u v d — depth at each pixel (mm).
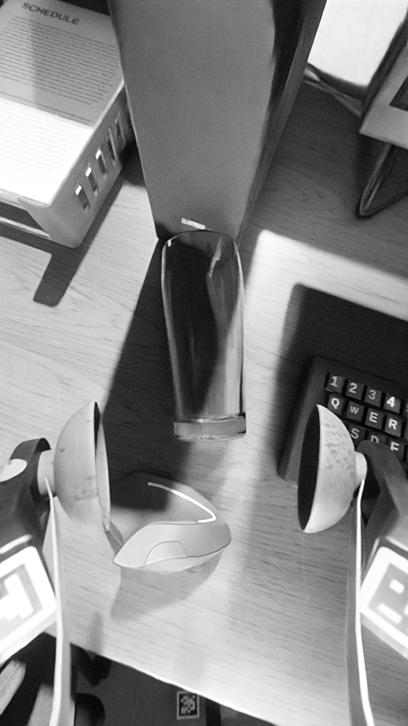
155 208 239
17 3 325
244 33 114
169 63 133
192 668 207
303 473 99
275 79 125
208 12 111
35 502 69
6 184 265
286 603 220
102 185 282
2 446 236
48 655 428
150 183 213
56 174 271
